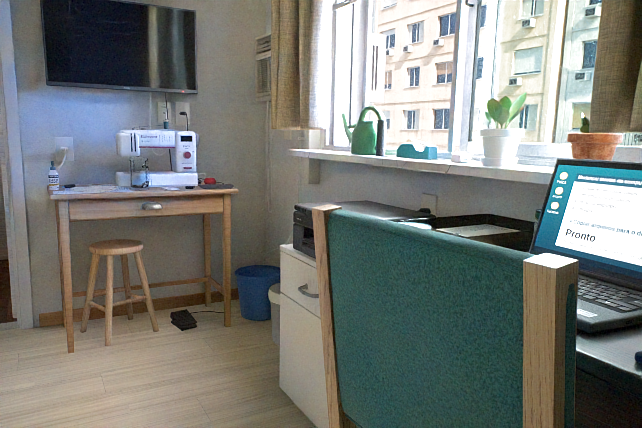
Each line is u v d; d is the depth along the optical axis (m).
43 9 2.501
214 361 2.398
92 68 2.634
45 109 2.649
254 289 2.868
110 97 2.780
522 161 1.588
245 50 3.081
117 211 2.466
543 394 0.518
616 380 0.669
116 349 2.511
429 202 1.897
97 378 2.221
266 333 2.740
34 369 2.296
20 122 2.608
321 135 2.596
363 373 0.797
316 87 2.132
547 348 0.504
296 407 2.014
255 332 2.750
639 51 1.010
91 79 2.639
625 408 0.693
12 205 2.645
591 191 1.058
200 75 2.981
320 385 1.729
